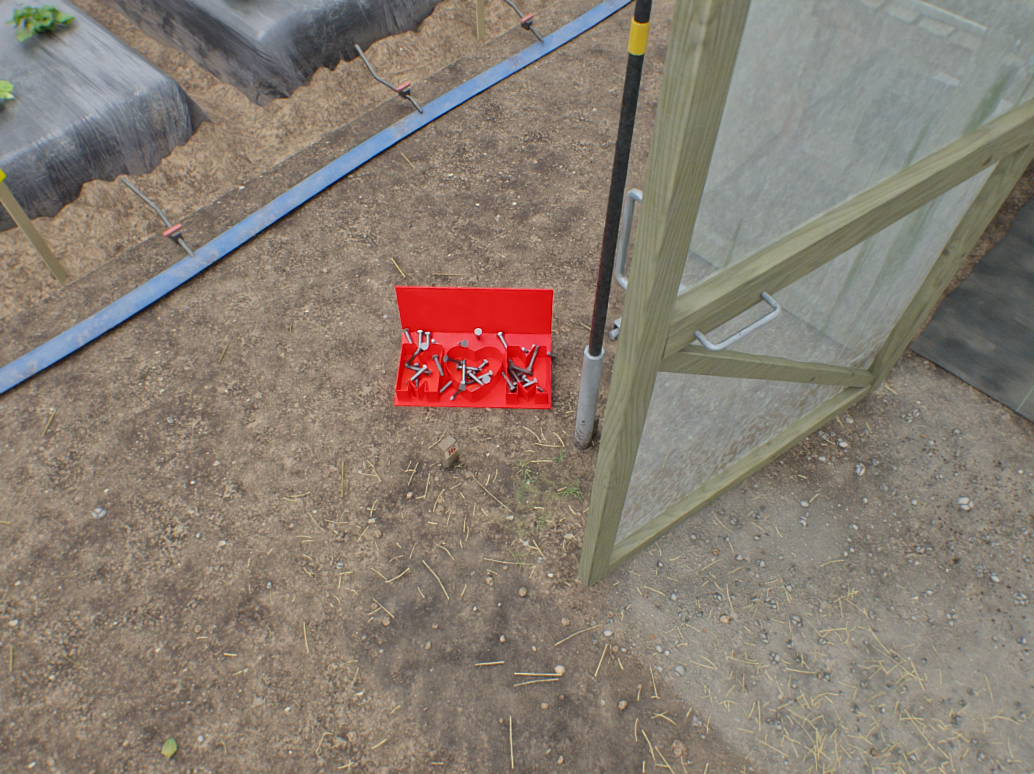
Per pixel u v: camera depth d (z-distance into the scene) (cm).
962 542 201.8
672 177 85.5
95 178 259.1
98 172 259.2
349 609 190.8
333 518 204.5
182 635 186.7
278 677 181.3
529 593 193.5
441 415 223.1
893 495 208.9
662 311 106.8
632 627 188.5
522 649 185.6
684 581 195.2
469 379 228.5
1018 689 180.9
